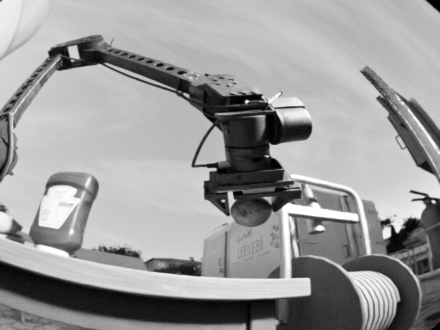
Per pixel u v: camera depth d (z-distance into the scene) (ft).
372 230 8.869
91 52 1.545
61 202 1.000
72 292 0.546
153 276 0.590
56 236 0.879
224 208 1.201
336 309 1.030
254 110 1.096
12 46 1.817
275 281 0.692
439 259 1.749
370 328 0.994
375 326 1.012
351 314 0.920
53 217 0.945
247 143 1.007
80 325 0.482
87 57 1.601
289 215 1.839
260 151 1.030
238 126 0.987
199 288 0.608
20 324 3.211
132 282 0.558
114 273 0.557
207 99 1.197
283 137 1.040
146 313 0.585
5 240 0.480
